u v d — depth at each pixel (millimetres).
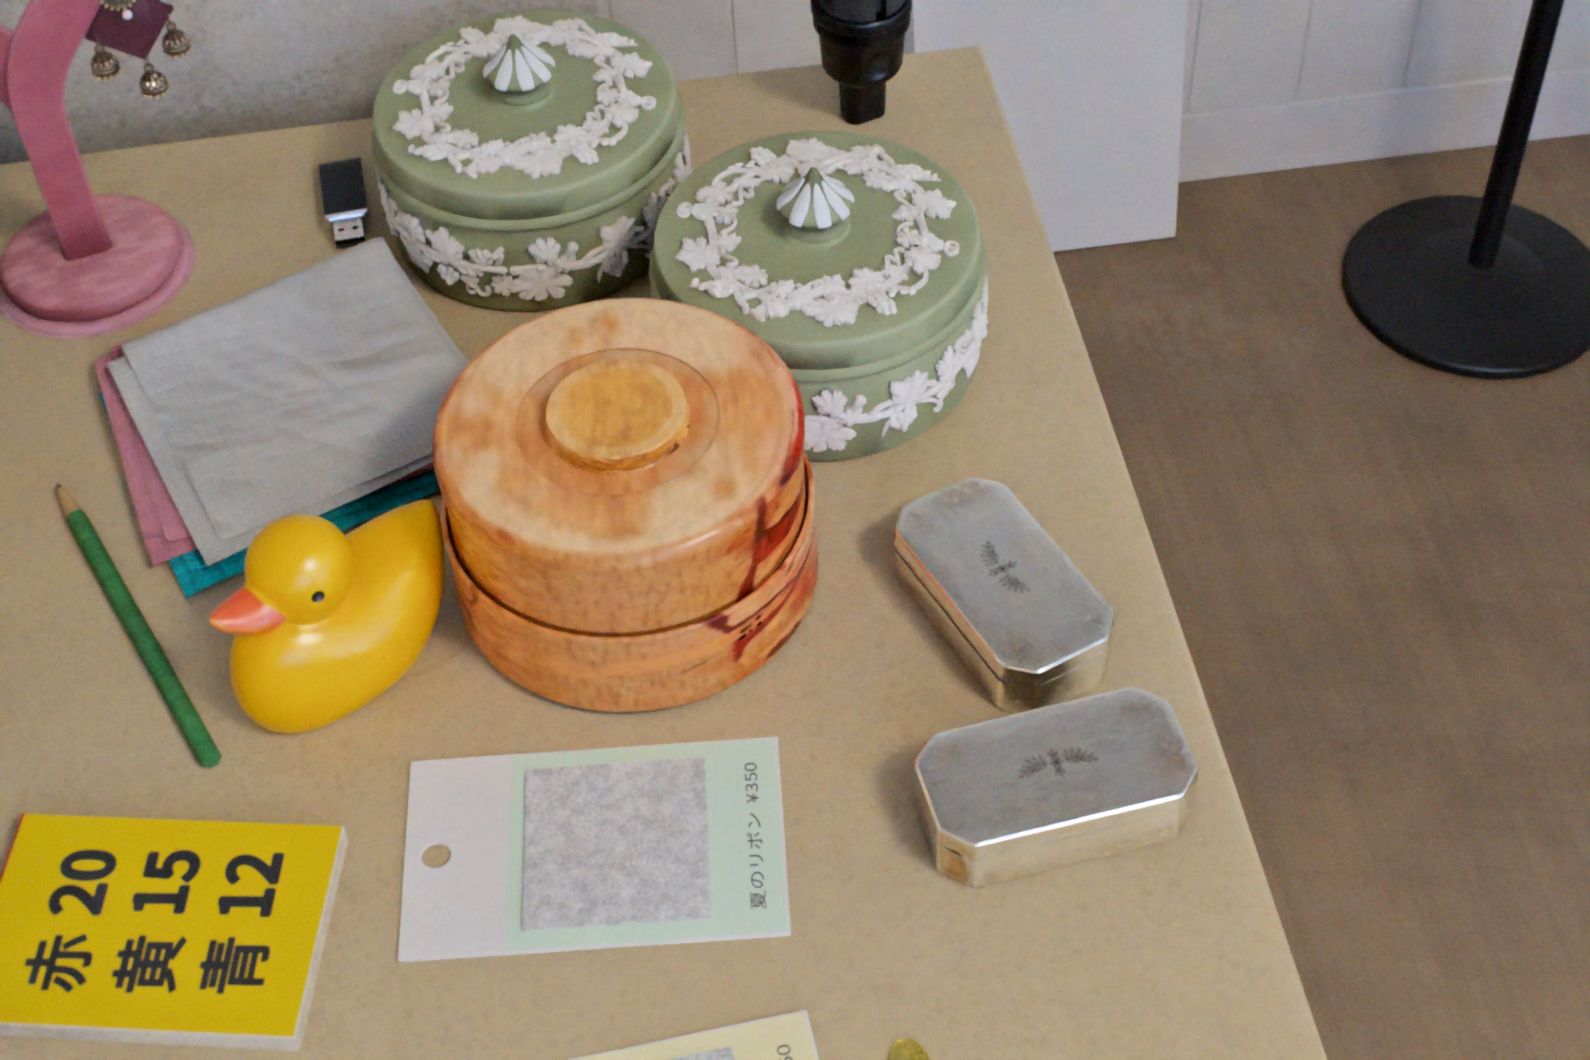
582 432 695
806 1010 648
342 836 686
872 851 684
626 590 677
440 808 699
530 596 690
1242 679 1699
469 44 871
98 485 800
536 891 676
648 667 703
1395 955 1533
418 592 721
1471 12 1998
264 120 982
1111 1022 642
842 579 759
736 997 652
